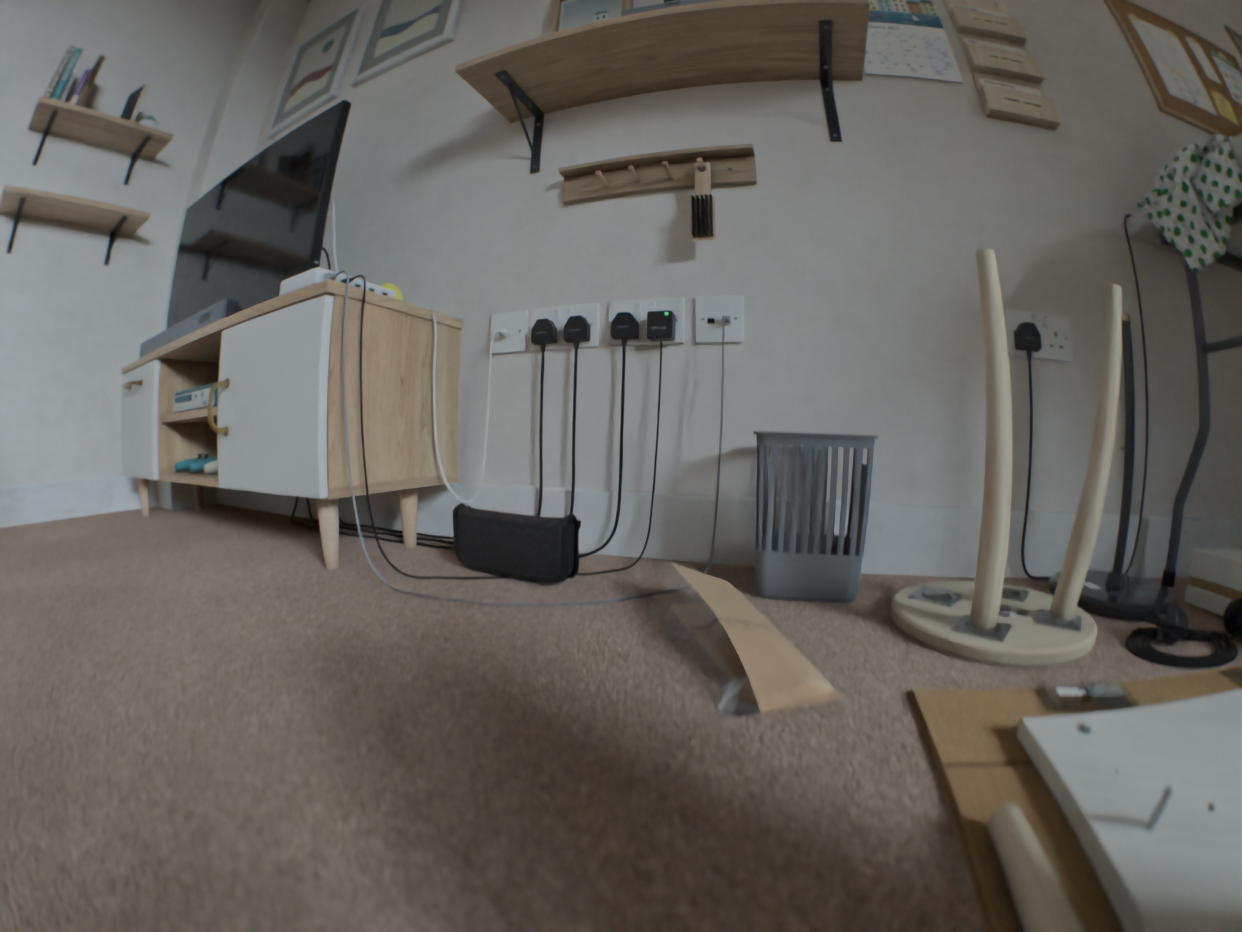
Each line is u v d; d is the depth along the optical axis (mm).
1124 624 450
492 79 810
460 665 470
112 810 157
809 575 679
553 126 958
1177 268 536
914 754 301
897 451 808
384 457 832
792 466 872
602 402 977
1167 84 411
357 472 771
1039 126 611
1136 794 157
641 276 929
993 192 684
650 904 193
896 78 709
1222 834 83
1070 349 663
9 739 148
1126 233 550
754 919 178
